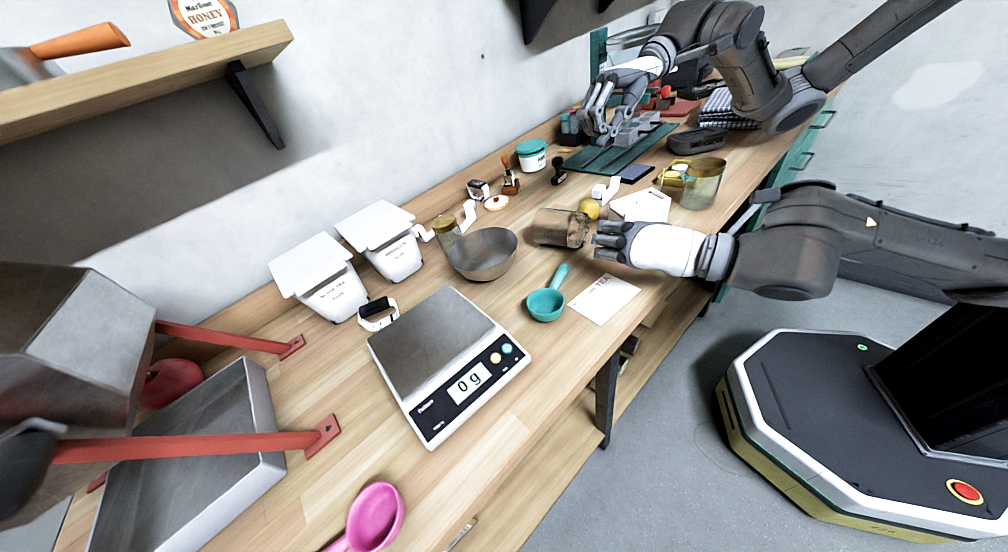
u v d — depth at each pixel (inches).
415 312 20.26
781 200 13.71
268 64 21.12
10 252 17.40
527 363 16.87
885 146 40.62
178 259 22.25
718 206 22.84
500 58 32.52
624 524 36.70
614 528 36.67
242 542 14.09
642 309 17.98
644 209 21.26
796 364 35.74
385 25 24.62
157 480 17.74
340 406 18.38
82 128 17.26
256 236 24.79
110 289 14.74
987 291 13.23
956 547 29.21
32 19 15.03
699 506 36.13
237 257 24.54
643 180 28.46
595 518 37.82
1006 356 22.19
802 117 24.14
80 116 15.26
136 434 19.21
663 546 34.46
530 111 38.25
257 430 16.37
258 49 14.46
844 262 51.21
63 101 11.63
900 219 12.70
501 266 21.33
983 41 31.63
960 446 25.68
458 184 34.68
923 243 12.56
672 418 43.75
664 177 26.94
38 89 11.19
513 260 22.48
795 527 32.89
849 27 37.08
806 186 13.34
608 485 39.94
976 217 38.67
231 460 17.41
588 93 19.96
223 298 25.07
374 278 28.20
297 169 24.74
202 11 15.43
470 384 15.92
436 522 12.66
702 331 52.37
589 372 16.22
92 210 18.71
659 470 39.69
